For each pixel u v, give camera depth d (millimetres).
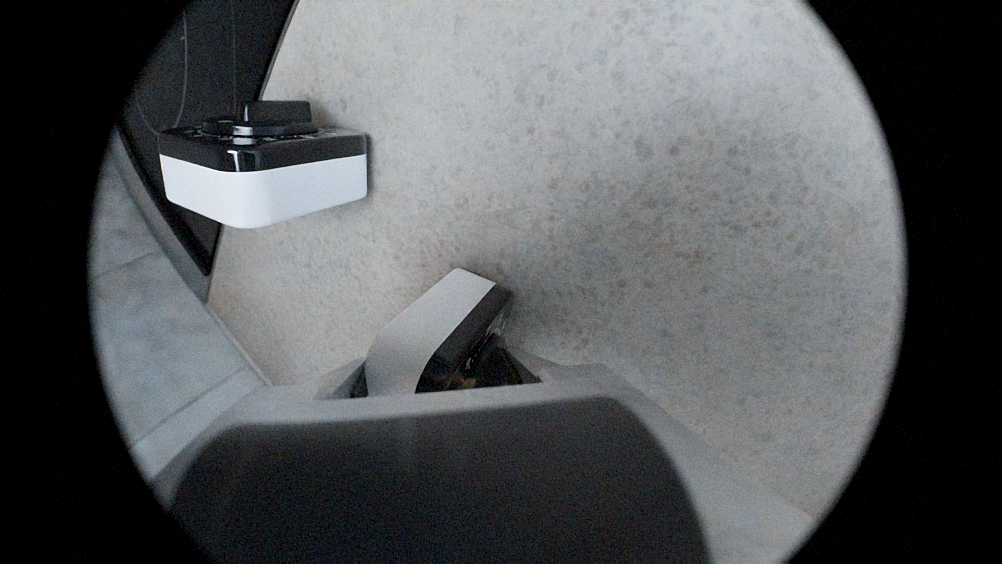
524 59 125
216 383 295
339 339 242
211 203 120
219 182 113
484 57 130
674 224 126
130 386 243
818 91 92
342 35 151
